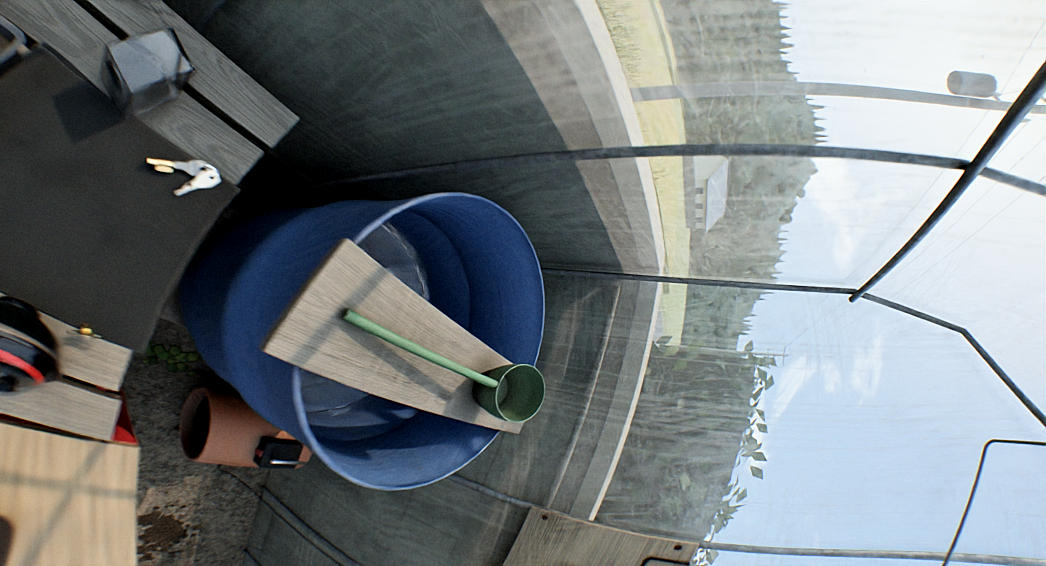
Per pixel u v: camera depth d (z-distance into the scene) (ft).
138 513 1.623
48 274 0.603
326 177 3.120
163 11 0.741
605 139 1.735
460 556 2.108
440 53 1.475
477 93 1.698
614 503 2.638
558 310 3.307
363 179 2.390
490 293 2.722
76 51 0.518
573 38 1.193
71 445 0.609
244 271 1.420
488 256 2.537
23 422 0.479
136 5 0.630
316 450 0.988
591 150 1.516
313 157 2.796
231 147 1.196
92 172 0.723
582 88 1.448
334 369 1.032
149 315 0.942
